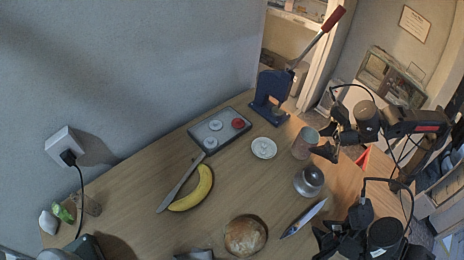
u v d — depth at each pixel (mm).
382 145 1303
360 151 1535
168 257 346
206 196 457
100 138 426
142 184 467
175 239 377
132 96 430
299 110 1883
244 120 623
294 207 437
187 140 574
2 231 177
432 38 584
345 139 385
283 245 372
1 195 186
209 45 498
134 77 400
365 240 207
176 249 361
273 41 2236
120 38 311
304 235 385
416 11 593
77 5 192
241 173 504
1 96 141
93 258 272
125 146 512
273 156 544
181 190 464
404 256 124
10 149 201
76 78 287
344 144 394
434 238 683
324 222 344
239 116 635
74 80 286
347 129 381
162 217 411
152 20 334
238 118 613
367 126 306
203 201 447
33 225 322
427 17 515
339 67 1693
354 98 1383
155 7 316
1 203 185
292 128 623
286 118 636
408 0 599
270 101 693
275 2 1591
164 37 386
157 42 383
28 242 306
